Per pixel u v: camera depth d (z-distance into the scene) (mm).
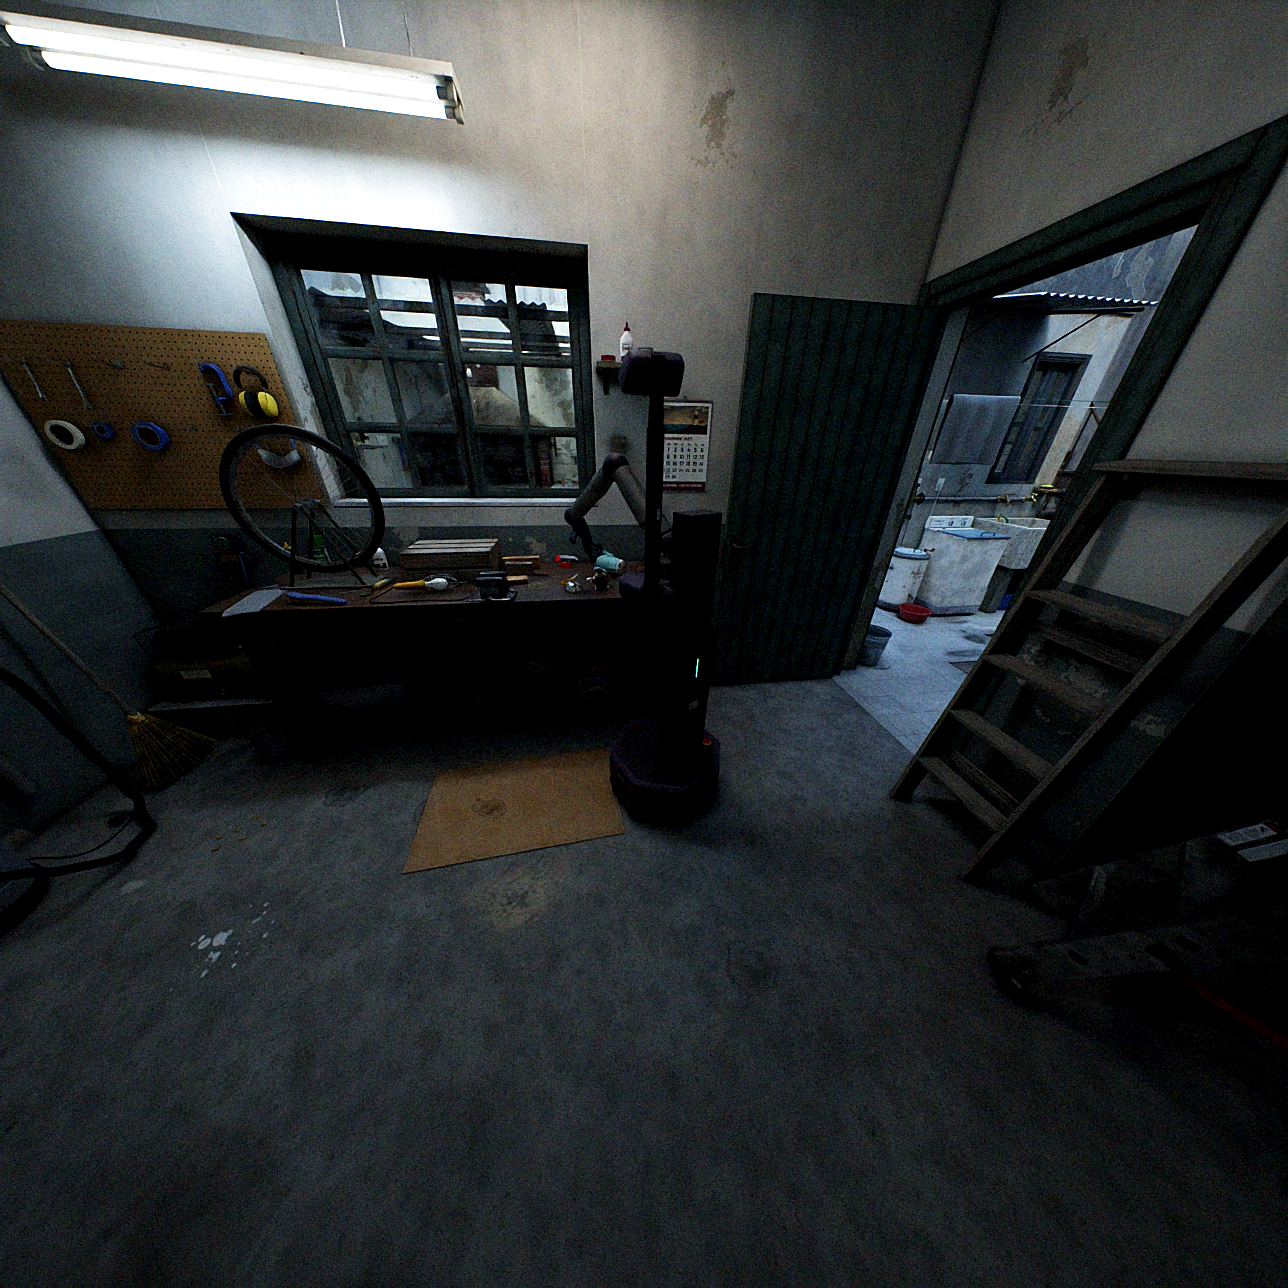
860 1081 1053
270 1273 796
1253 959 831
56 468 1783
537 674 2209
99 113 1362
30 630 1671
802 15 1489
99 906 1408
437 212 1592
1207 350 1090
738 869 1574
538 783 1945
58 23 1088
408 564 1887
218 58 1156
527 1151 939
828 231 1802
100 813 1752
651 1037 1123
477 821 1744
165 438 1767
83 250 1503
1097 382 3669
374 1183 894
